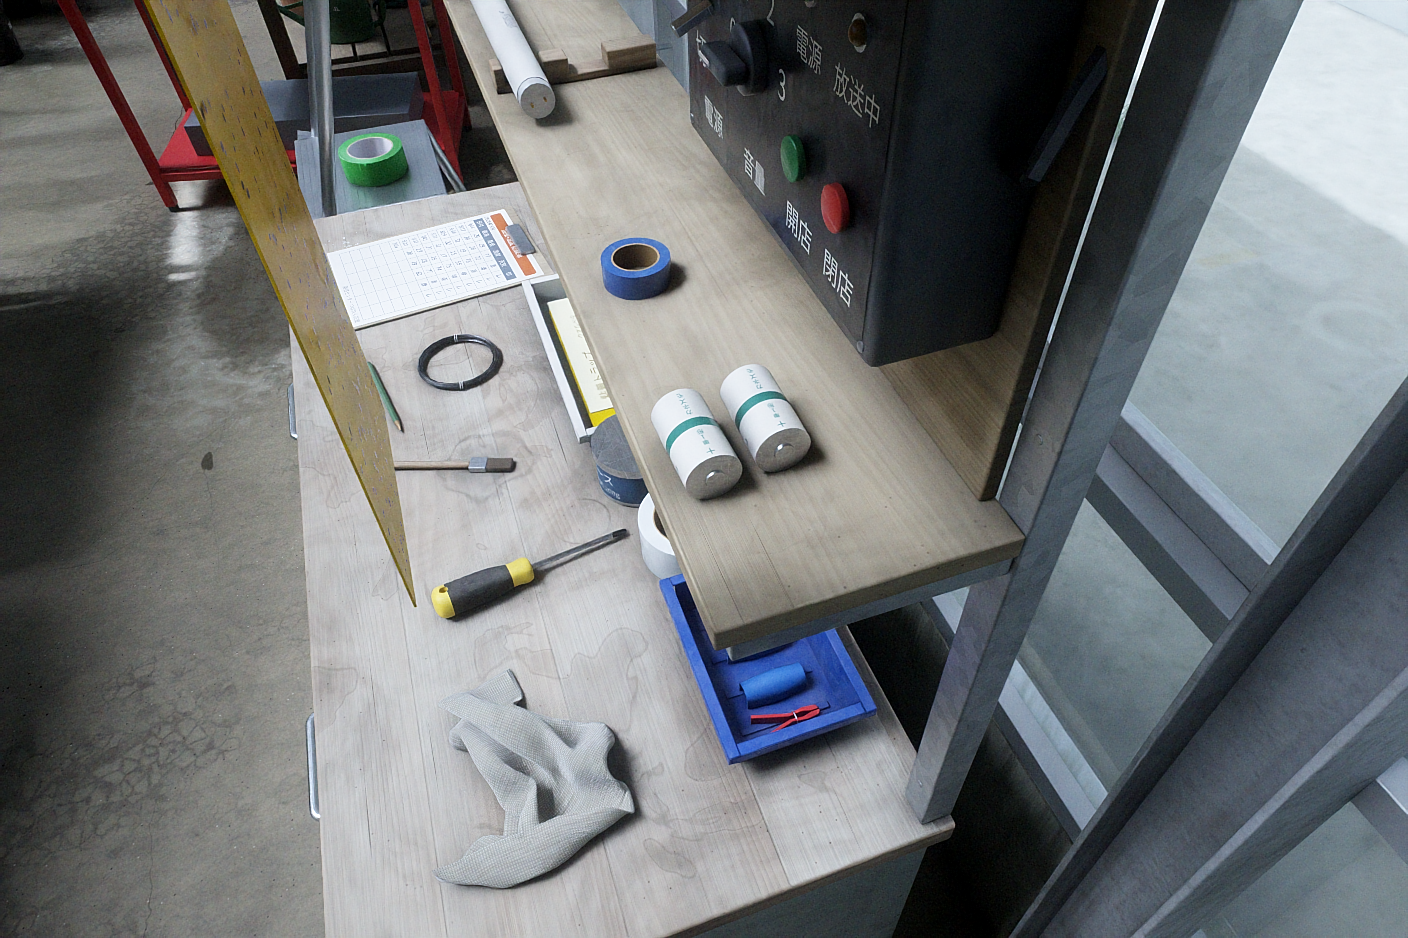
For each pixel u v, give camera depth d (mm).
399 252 1384
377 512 266
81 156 3367
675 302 645
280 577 2041
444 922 737
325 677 892
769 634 481
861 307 423
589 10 1008
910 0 321
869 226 394
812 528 502
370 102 3070
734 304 642
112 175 3271
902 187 366
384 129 1810
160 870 1615
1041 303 412
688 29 510
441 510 1035
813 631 495
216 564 2071
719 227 709
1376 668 605
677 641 909
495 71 858
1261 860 783
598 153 793
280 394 2459
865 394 575
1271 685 695
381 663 901
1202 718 768
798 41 415
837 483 524
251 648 1917
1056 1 331
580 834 759
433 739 844
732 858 765
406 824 792
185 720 1809
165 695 1848
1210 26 307
